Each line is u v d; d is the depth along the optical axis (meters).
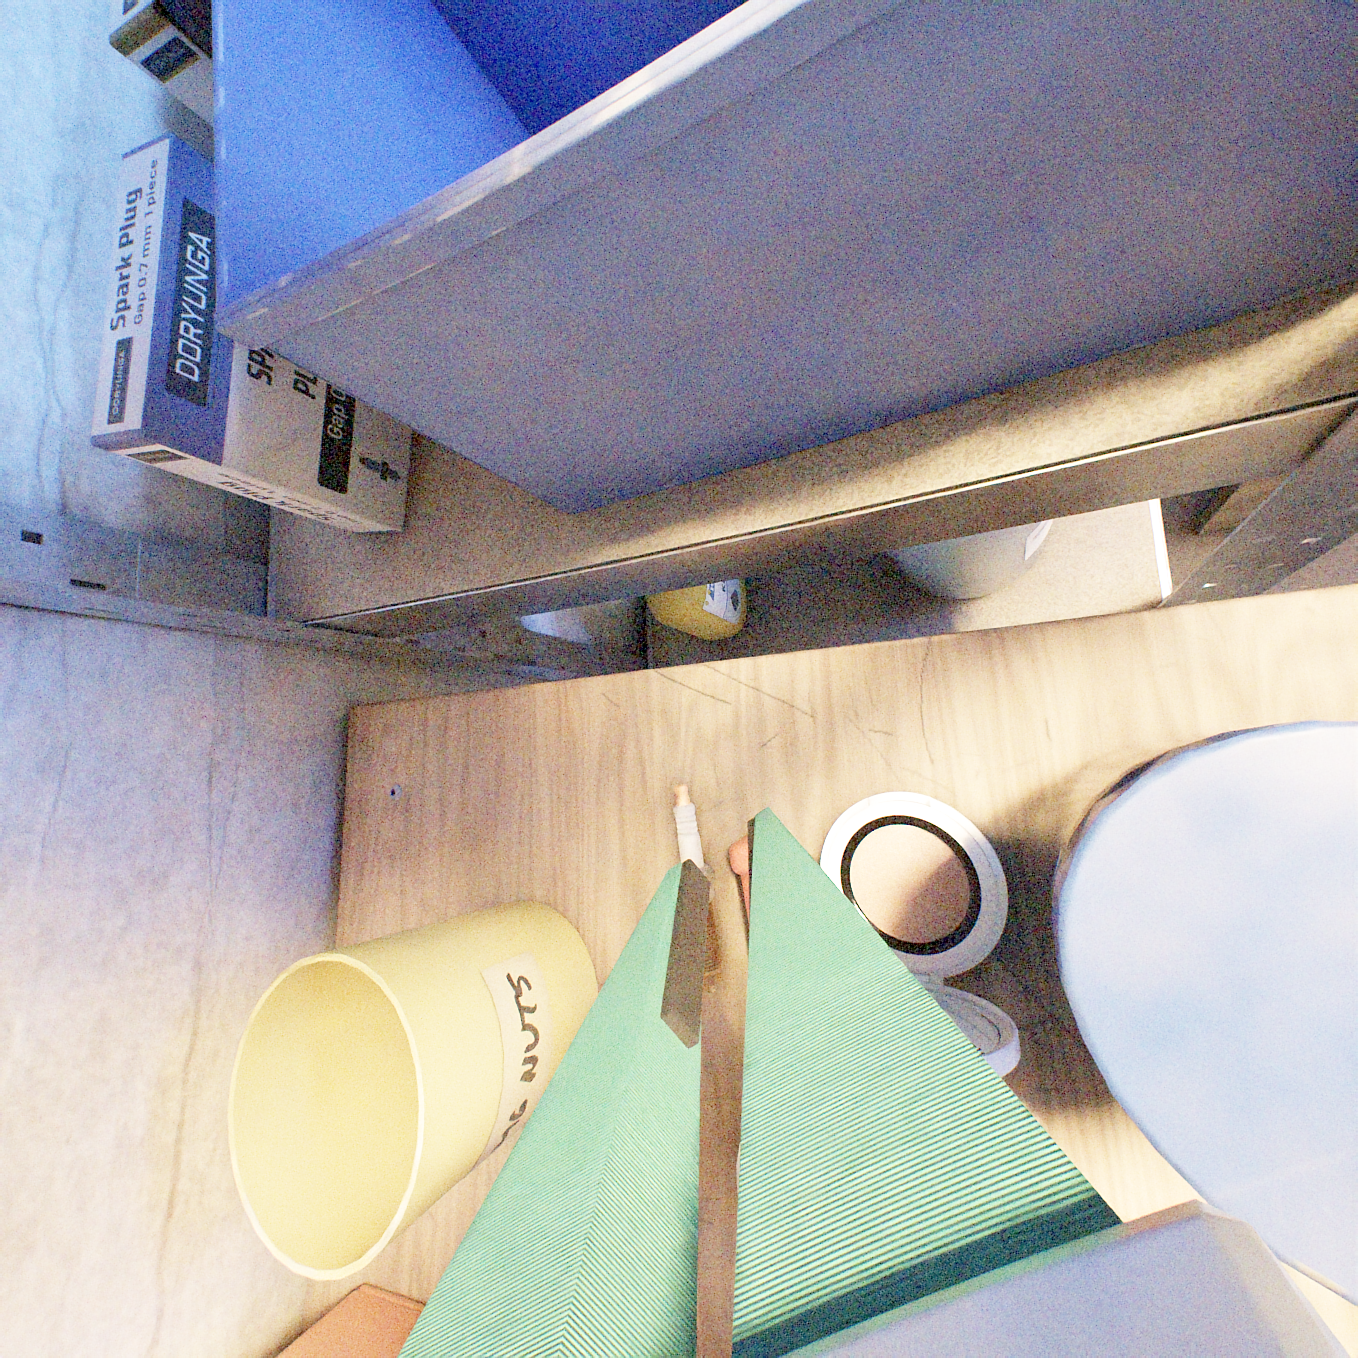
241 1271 0.322
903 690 0.240
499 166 0.117
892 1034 0.055
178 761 0.313
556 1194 0.066
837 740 0.249
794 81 0.106
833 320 0.158
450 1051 0.208
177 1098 0.304
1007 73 0.108
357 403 0.283
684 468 0.226
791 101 0.109
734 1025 0.255
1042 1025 0.212
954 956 0.217
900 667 0.242
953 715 0.232
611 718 0.296
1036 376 0.189
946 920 0.220
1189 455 0.185
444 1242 0.302
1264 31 0.107
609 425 0.196
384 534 0.309
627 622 0.683
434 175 0.216
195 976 0.312
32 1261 0.263
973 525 0.227
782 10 0.095
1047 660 0.222
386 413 0.186
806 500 0.218
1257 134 0.123
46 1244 0.267
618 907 0.283
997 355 0.178
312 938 0.359
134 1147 0.291
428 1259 0.304
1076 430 0.186
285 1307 0.338
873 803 0.238
